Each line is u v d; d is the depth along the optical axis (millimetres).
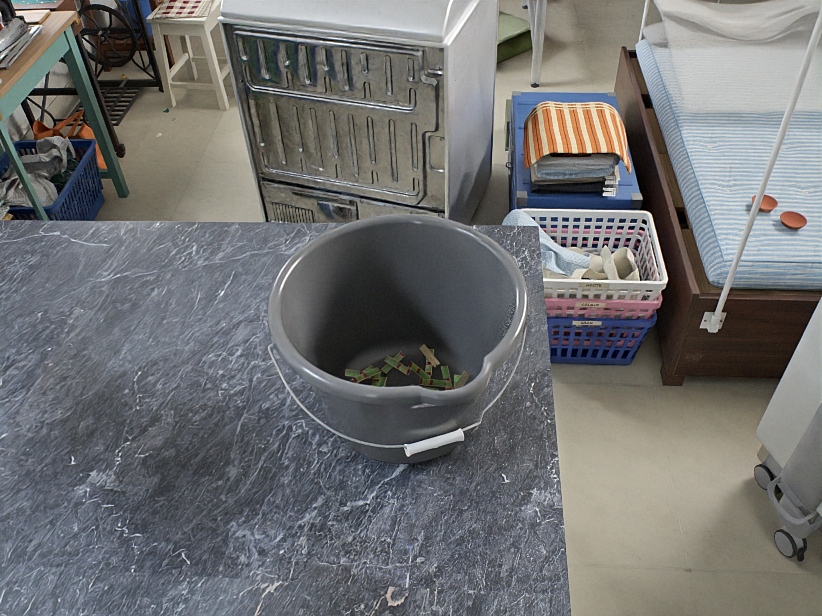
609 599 1806
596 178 2359
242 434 1118
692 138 2400
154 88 3770
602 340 2237
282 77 2327
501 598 923
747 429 2146
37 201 2484
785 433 1693
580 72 3720
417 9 2059
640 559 1876
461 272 1104
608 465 2079
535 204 2441
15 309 1334
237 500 1037
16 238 1484
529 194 2436
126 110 3430
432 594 930
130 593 944
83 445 1113
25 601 940
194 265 1402
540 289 1320
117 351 1250
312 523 1008
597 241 2355
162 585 951
